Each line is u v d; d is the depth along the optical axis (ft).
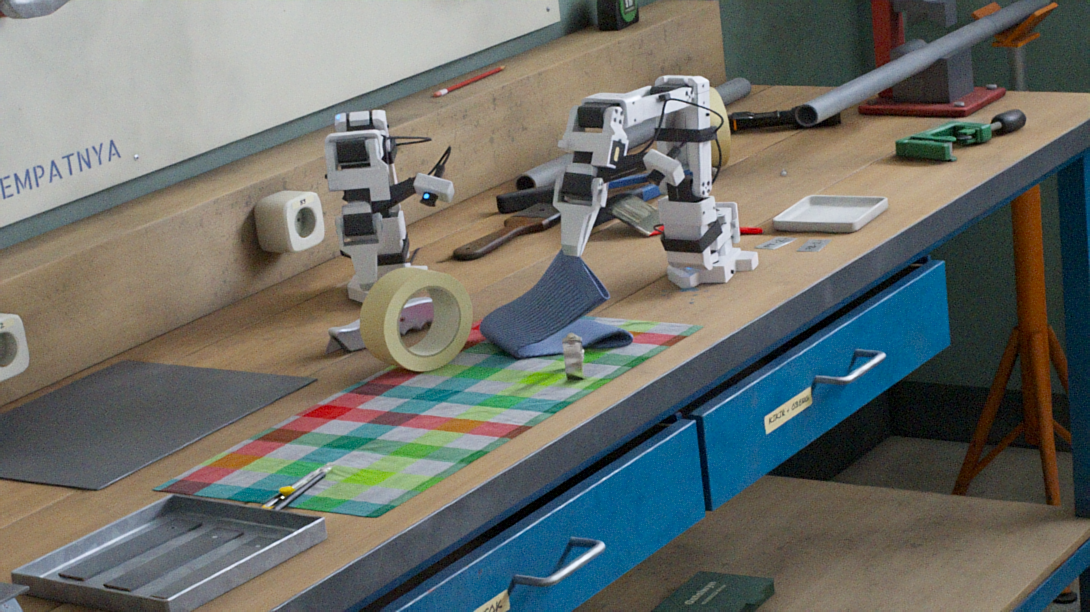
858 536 12.720
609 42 12.150
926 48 12.000
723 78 13.056
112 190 9.912
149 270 9.615
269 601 7.132
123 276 9.500
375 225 8.901
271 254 10.199
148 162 9.965
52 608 7.236
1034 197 13.097
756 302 9.416
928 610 11.798
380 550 7.455
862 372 9.777
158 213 9.730
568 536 8.393
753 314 9.278
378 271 9.771
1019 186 11.066
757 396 9.381
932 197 10.602
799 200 10.751
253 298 10.082
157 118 9.986
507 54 12.049
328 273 10.332
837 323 9.937
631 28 12.437
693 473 9.039
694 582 12.161
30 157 9.436
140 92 9.893
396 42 11.214
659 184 8.974
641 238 10.406
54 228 9.669
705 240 9.549
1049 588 12.146
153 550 7.550
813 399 9.752
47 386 9.226
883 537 12.678
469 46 11.670
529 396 8.611
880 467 15.340
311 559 7.402
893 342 10.287
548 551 8.300
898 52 12.057
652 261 10.066
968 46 12.157
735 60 13.841
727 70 13.779
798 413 9.660
